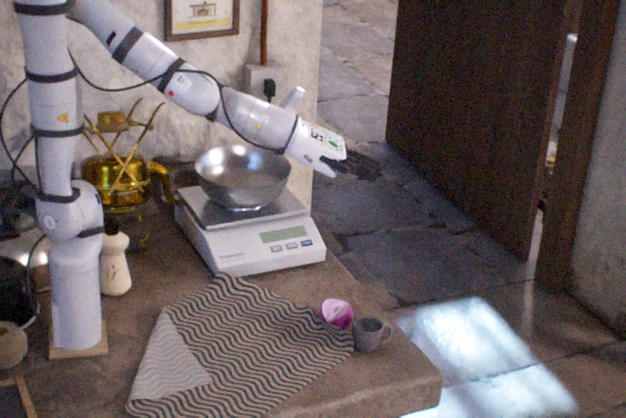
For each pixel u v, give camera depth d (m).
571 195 3.808
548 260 3.974
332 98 5.482
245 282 2.393
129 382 2.096
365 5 6.805
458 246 4.250
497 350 3.655
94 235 2.090
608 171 3.692
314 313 2.294
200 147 2.698
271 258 2.447
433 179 4.669
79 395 2.053
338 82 5.671
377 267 4.079
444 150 4.554
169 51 1.914
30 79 1.902
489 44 4.124
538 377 3.536
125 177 2.408
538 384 3.503
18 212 2.366
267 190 2.462
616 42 3.558
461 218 4.449
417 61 4.653
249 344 2.223
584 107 3.659
